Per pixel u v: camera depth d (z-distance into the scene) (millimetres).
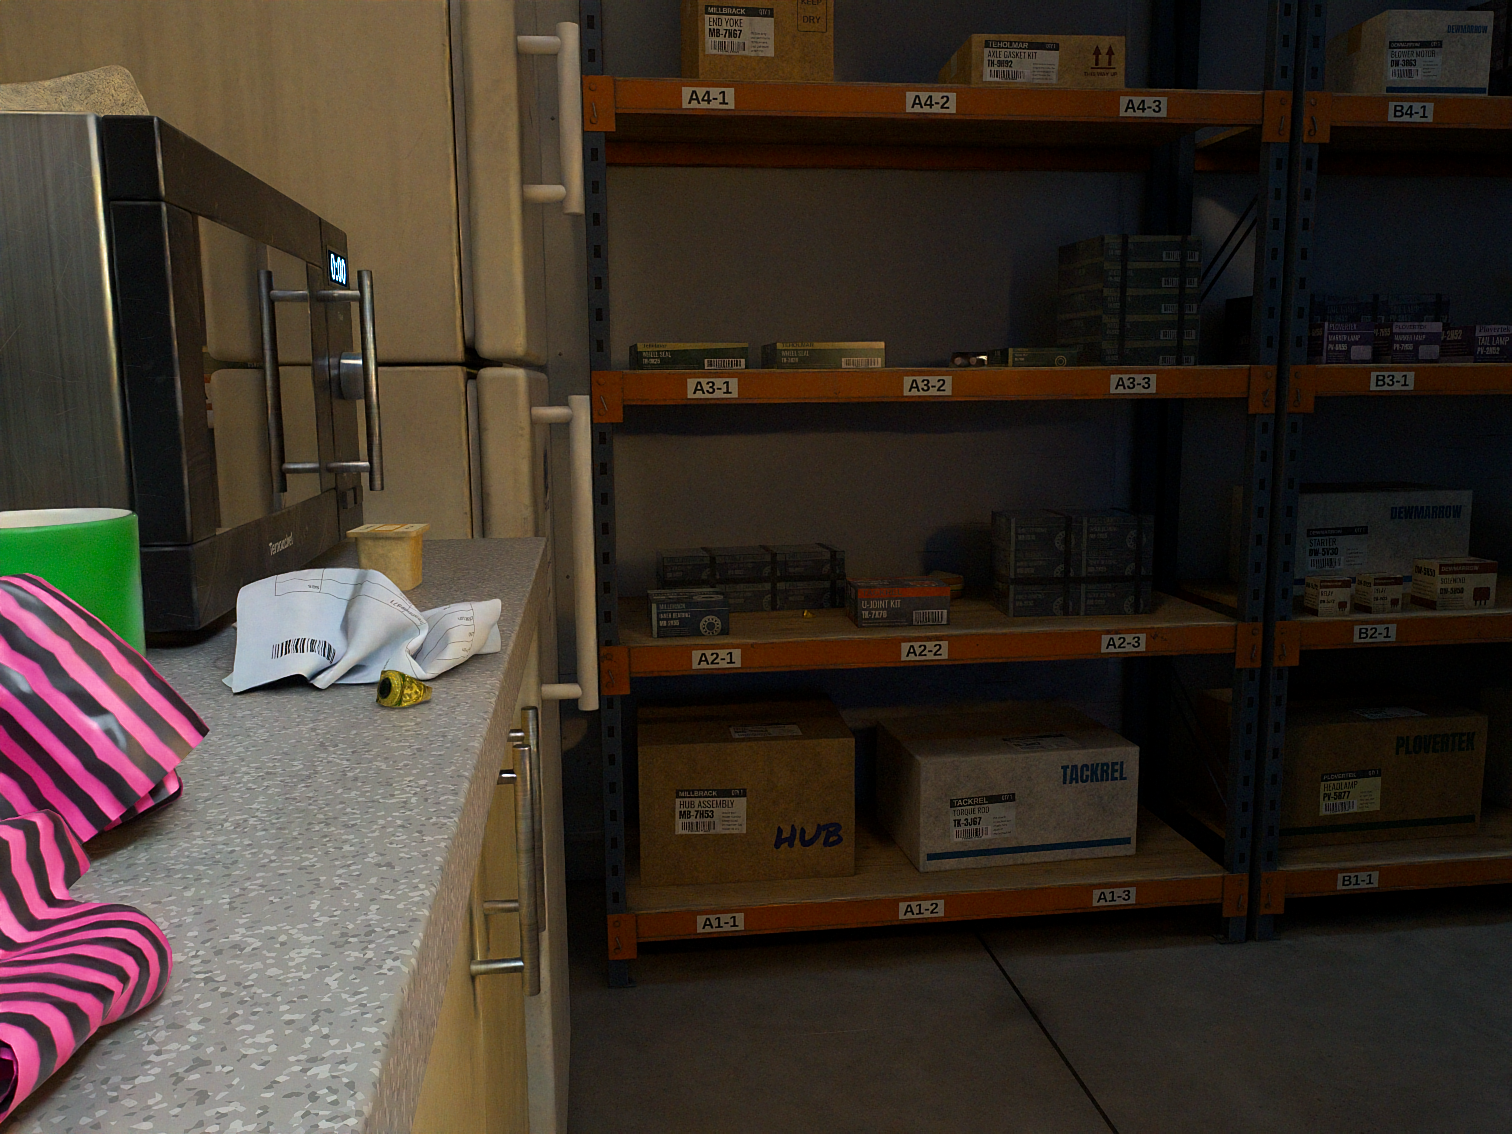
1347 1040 1944
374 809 423
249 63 1144
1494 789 2622
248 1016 285
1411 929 2333
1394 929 2333
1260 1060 1890
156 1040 275
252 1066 264
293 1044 272
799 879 2252
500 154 1185
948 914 2198
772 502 2559
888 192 2494
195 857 382
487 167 1185
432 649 622
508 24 1170
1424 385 2165
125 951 272
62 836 307
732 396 2008
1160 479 2619
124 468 652
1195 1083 1830
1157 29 2456
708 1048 1940
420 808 424
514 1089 1097
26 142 621
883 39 2447
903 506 2597
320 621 609
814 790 2229
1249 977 2152
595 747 2588
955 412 2581
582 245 2431
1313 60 2049
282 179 1163
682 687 2593
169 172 641
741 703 2466
